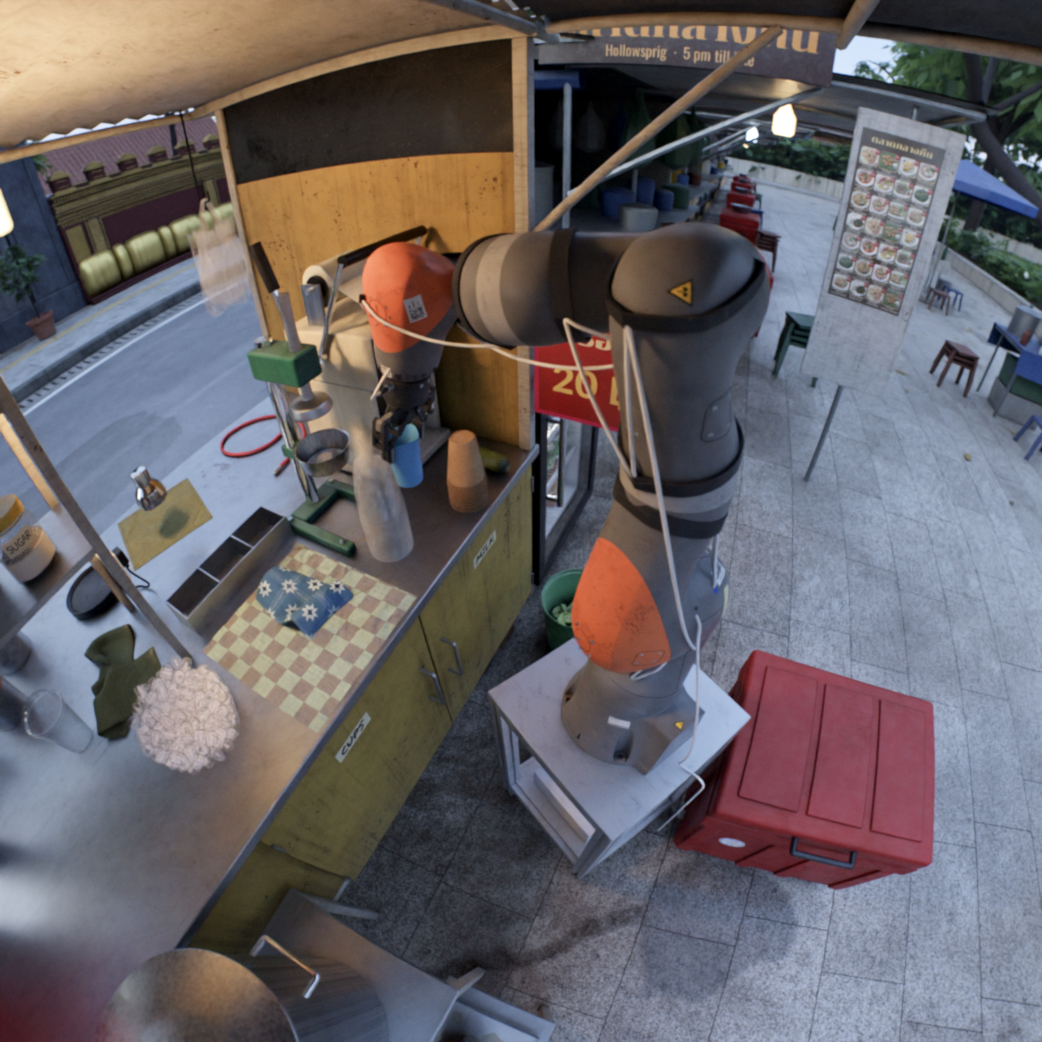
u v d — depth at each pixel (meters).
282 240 1.182
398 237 0.919
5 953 0.399
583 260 0.465
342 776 0.861
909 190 1.406
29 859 0.512
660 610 0.580
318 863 0.838
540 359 1.133
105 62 0.410
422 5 0.514
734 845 1.068
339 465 0.993
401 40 0.723
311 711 0.795
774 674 1.162
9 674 0.769
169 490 1.240
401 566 1.040
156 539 1.095
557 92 3.141
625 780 0.841
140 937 0.471
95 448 2.986
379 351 0.675
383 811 1.080
